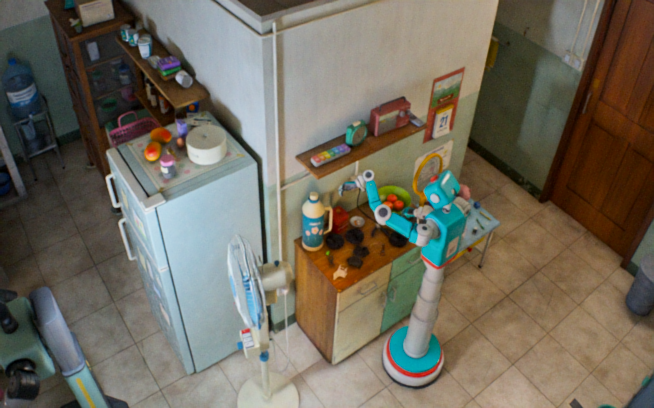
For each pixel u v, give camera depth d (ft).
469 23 10.148
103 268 13.288
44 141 14.859
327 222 10.727
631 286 12.604
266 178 9.224
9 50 13.961
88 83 12.019
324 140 9.528
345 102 9.306
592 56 12.177
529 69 13.922
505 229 14.562
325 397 11.108
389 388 11.274
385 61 9.330
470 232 12.317
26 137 14.833
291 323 12.302
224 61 8.853
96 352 11.633
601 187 13.690
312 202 9.737
